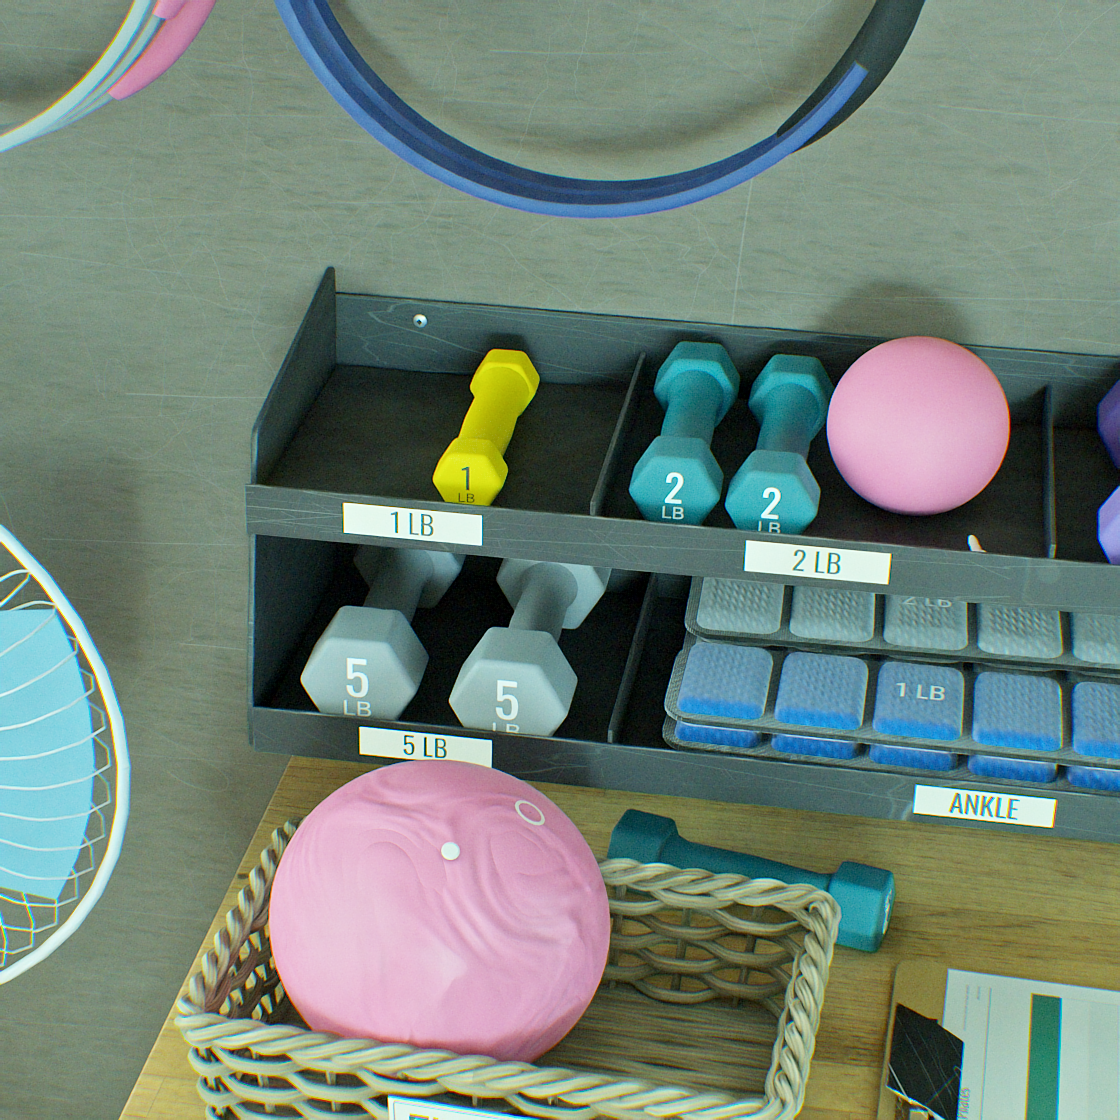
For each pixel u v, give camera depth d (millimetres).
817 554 1422
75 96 1428
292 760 1746
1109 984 1545
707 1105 1306
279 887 1385
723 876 1482
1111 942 1583
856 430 1448
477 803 1363
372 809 1363
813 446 1571
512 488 1509
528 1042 1366
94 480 1739
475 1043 1348
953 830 1689
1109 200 1536
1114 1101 1442
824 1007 1518
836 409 1466
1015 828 1484
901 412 1433
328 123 1593
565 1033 1397
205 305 1665
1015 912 1608
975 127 1529
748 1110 1303
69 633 1801
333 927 1342
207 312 1667
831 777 1488
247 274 1650
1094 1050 1482
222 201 1629
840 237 1574
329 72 1430
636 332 1621
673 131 1560
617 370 1635
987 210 1551
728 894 1478
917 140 1538
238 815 1851
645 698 1588
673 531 1430
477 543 1453
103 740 1839
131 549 1760
